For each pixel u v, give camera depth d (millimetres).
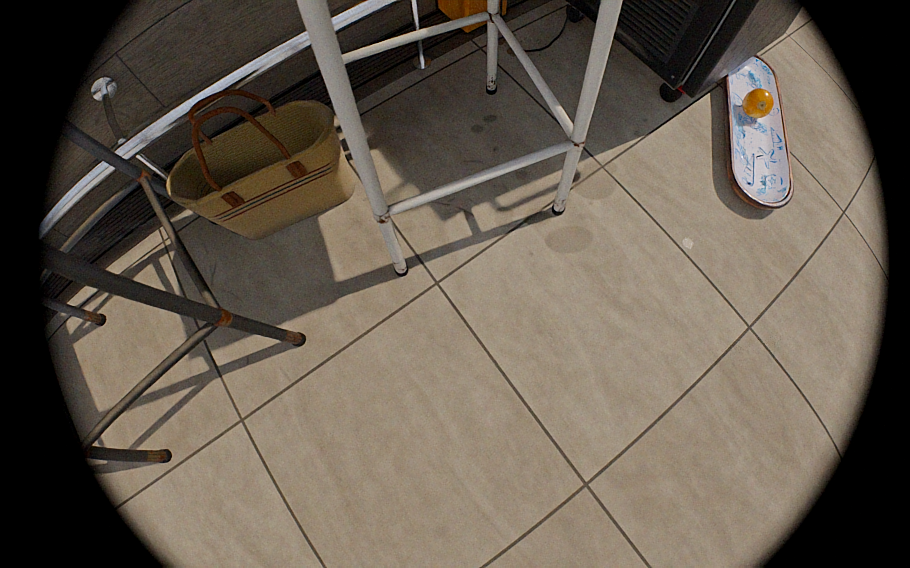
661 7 681
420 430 643
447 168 813
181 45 653
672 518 583
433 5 964
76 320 713
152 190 554
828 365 655
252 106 875
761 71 879
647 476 608
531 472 617
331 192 731
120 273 748
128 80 628
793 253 735
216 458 627
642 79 890
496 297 717
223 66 748
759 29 656
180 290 733
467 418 648
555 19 963
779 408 634
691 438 626
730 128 793
